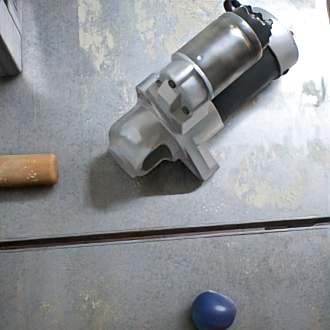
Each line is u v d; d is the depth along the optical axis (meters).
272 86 0.855
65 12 0.887
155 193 0.817
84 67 0.865
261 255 0.794
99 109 0.848
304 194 0.815
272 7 0.887
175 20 0.883
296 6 0.887
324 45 0.871
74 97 0.853
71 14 0.887
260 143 0.834
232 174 0.823
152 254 0.796
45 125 0.843
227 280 0.786
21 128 0.842
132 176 0.777
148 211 0.810
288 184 0.819
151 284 0.786
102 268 0.791
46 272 0.791
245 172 0.823
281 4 0.888
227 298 0.748
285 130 0.838
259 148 0.832
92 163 0.828
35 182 0.793
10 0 0.817
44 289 0.785
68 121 0.844
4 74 0.854
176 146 0.759
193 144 0.766
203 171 0.793
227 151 0.831
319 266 0.790
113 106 0.849
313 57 0.866
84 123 0.843
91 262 0.794
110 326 0.772
